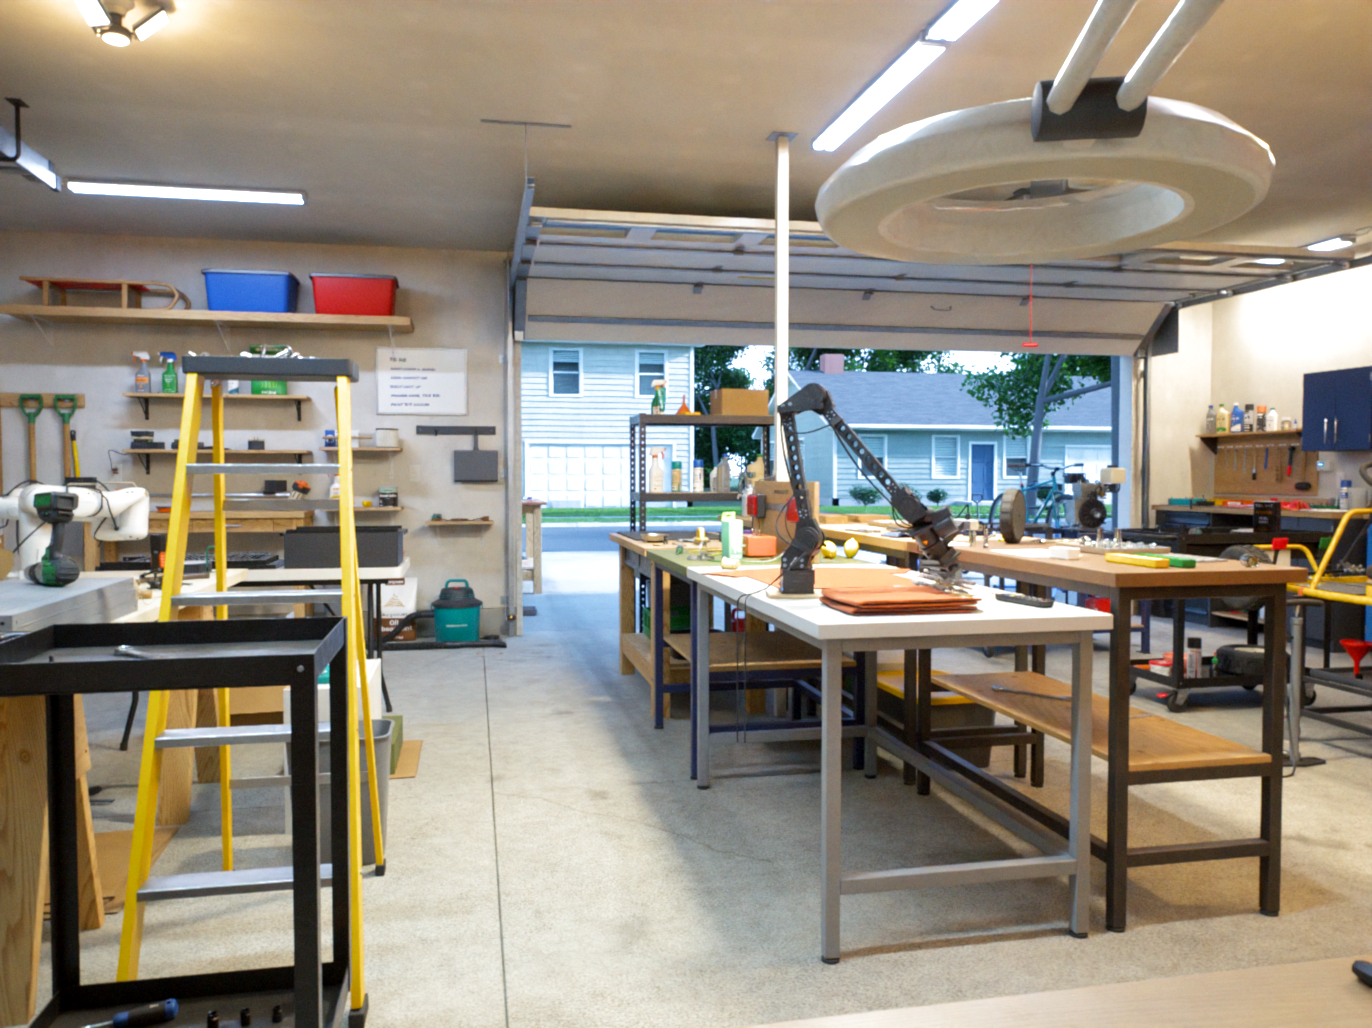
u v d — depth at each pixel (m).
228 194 5.542
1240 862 3.000
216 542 2.578
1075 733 2.501
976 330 7.687
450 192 5.665
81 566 6.686
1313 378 6.990
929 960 2.394
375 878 2.882
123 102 4.297
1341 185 5.530
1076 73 0.310
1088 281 6.938
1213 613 7.605
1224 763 2.586
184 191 5.496
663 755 4.146
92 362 6.656
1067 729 2.878
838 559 4.071
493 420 7.193
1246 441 7.955
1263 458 7.785
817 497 3.860
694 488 6.271
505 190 5.625
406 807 3.498
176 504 2.289
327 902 2.720
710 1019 2.135
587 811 3.456
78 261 6.619
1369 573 4.042
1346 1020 0.441
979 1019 0.442
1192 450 8.346
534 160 5.089
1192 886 2.825
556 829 3.280
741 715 4.837
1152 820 3.365
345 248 6.951
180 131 4.660
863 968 2.356
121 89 4.152
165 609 2.228
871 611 2.443
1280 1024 0.438
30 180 5.413
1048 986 2.272
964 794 3.070
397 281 6.730
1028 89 4.153
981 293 7.396
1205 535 4.821
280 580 4.323
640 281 6.941
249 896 2.759
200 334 6.783
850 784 3.757
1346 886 2.825
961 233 0.514
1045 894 2.771
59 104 4.320
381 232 6.598
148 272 6.706
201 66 3.919
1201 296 7.506
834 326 7.460
